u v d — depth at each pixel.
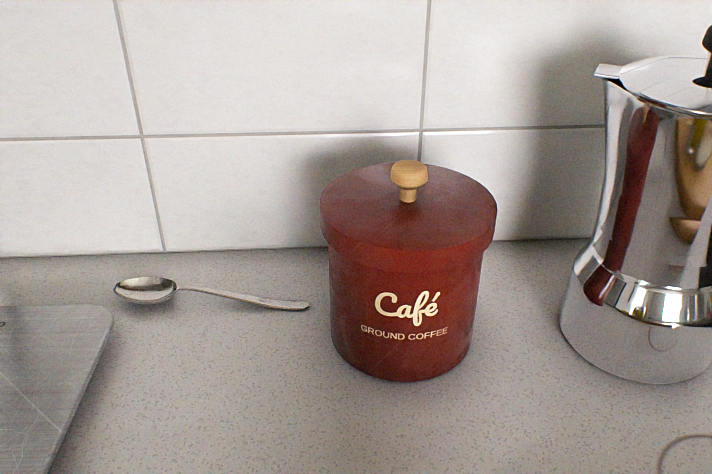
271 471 0.329
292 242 0.500
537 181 0.484
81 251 0.492
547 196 0.492
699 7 0.419
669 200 0.323
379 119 0.448
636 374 0.377
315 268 0.481
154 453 0.338
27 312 0.409
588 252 0.392
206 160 0.457
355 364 0.386
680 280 0.346
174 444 0.343
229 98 0.432
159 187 0.466
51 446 0.320
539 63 0.433
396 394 0.374
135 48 0.410
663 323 0.356
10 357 0.374
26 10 0.393
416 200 0.360
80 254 0.494
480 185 0.378
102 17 0.398
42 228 0.479
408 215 0.346
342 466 0.331
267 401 0.369
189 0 0.396
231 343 0.411
